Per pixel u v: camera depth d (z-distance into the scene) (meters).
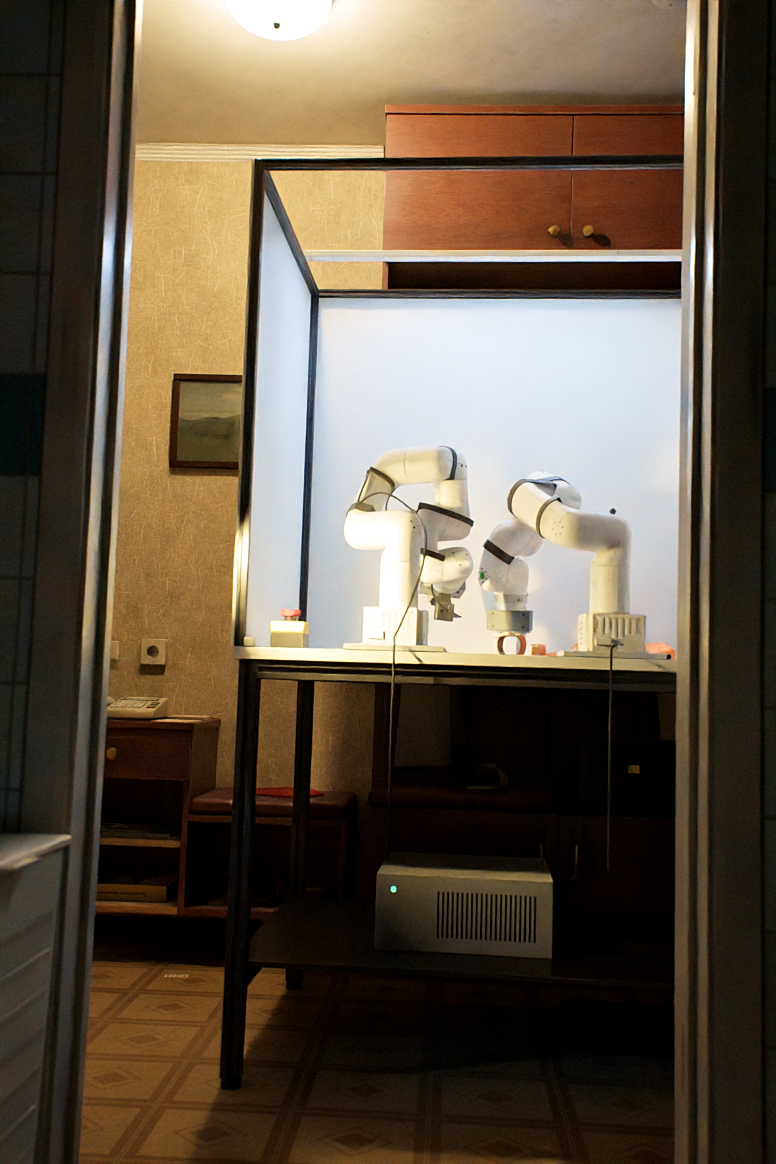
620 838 3.106
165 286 3.703
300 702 3.027
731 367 1.670
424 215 3.289
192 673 3.587
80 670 1.693
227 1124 2.062
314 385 3.132
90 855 1.738
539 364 3.106
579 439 3.079
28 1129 1.535
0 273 1.747
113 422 1.797
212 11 2.982
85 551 1.708
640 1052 2.525
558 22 2.979
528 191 3.279
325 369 3.154
